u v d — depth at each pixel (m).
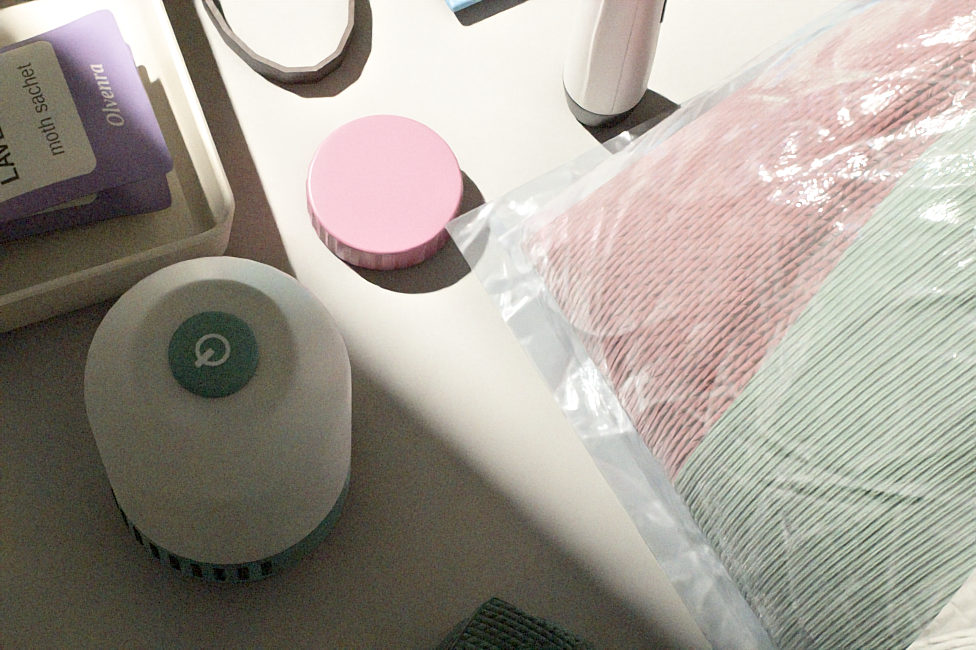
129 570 0.624
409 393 0.647
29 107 0.637
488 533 0.631
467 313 0.657
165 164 0.641
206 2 0.684
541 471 0.639
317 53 0.688
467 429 0.643
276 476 0.531
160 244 0.657
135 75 0.651
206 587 0.623
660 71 0.690
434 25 0.693
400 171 0.659
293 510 0.557
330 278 0.660
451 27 0.693
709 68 0.691
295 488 0.540
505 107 0.683
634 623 0.623
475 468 0.639
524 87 0.686
